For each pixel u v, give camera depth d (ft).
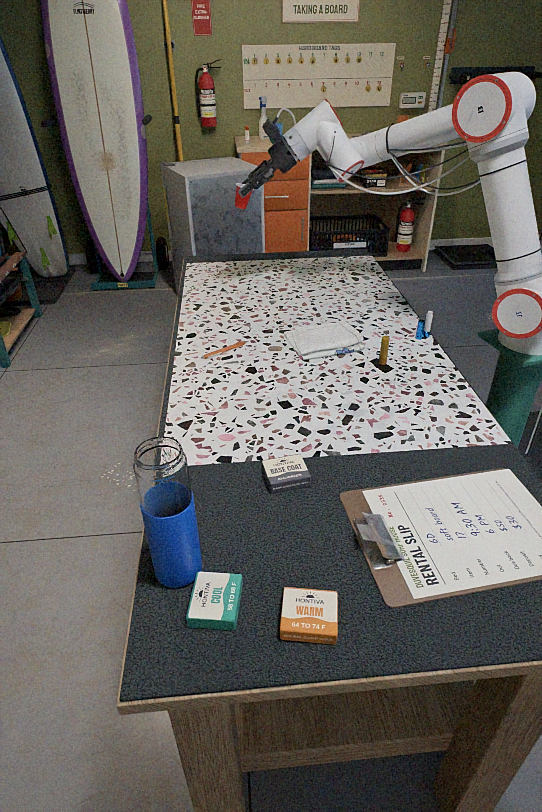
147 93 11.700
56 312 11.227
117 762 4.143
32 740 4.281
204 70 11.312
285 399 3.708
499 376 4.612
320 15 11.154
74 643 4.975
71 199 12.821
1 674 4.736
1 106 10.366
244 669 2.107
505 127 3.325
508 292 3.739
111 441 7.524
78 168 11.158
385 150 4.374
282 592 2.402
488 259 13.138
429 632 2.231
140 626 2.269
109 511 6.388
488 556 2.542
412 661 2.127
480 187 13.557
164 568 2.337
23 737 4.301
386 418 3.506
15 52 11.061
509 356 4.298
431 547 2.591
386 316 4.821
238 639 2.214
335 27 11.321
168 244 13.664
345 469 3.093
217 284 5.516
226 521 2.765
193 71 11.543
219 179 9.550
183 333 4.580
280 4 11.006
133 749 4.218
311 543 2.637
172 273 13.087
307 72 11.710
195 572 2.423
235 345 4.323
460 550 2.574
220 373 4.013
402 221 12.690
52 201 11.593
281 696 2.087
